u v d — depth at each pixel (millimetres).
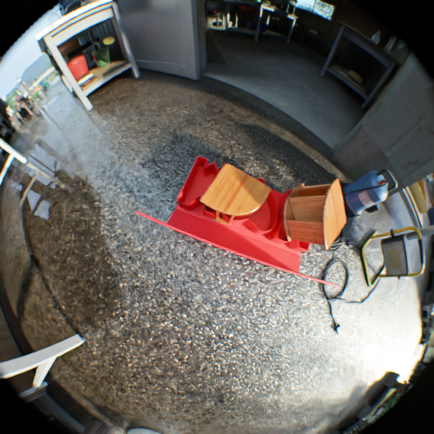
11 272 385
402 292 350
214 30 1526
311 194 349
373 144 320
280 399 280
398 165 254
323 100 717
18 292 356
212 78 721
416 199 301
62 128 675
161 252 460
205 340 387
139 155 555
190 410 275
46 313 361
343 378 258
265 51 1006
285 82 746
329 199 271
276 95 679
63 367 266
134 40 518
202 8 256
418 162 147
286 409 245
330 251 444
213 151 553
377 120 238
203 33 449
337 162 548
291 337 378
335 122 647
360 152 402
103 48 465
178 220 466
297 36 1637
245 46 1037
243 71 766
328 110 681
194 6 201
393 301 349
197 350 376
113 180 528
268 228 470
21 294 358
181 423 232
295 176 528
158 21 322
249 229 472
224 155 548
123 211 495
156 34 434
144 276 440
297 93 708
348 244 443
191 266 450
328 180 528
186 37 407
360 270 426
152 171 533
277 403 271
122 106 664
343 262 435
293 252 453
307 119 628
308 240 332
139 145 569
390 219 482
